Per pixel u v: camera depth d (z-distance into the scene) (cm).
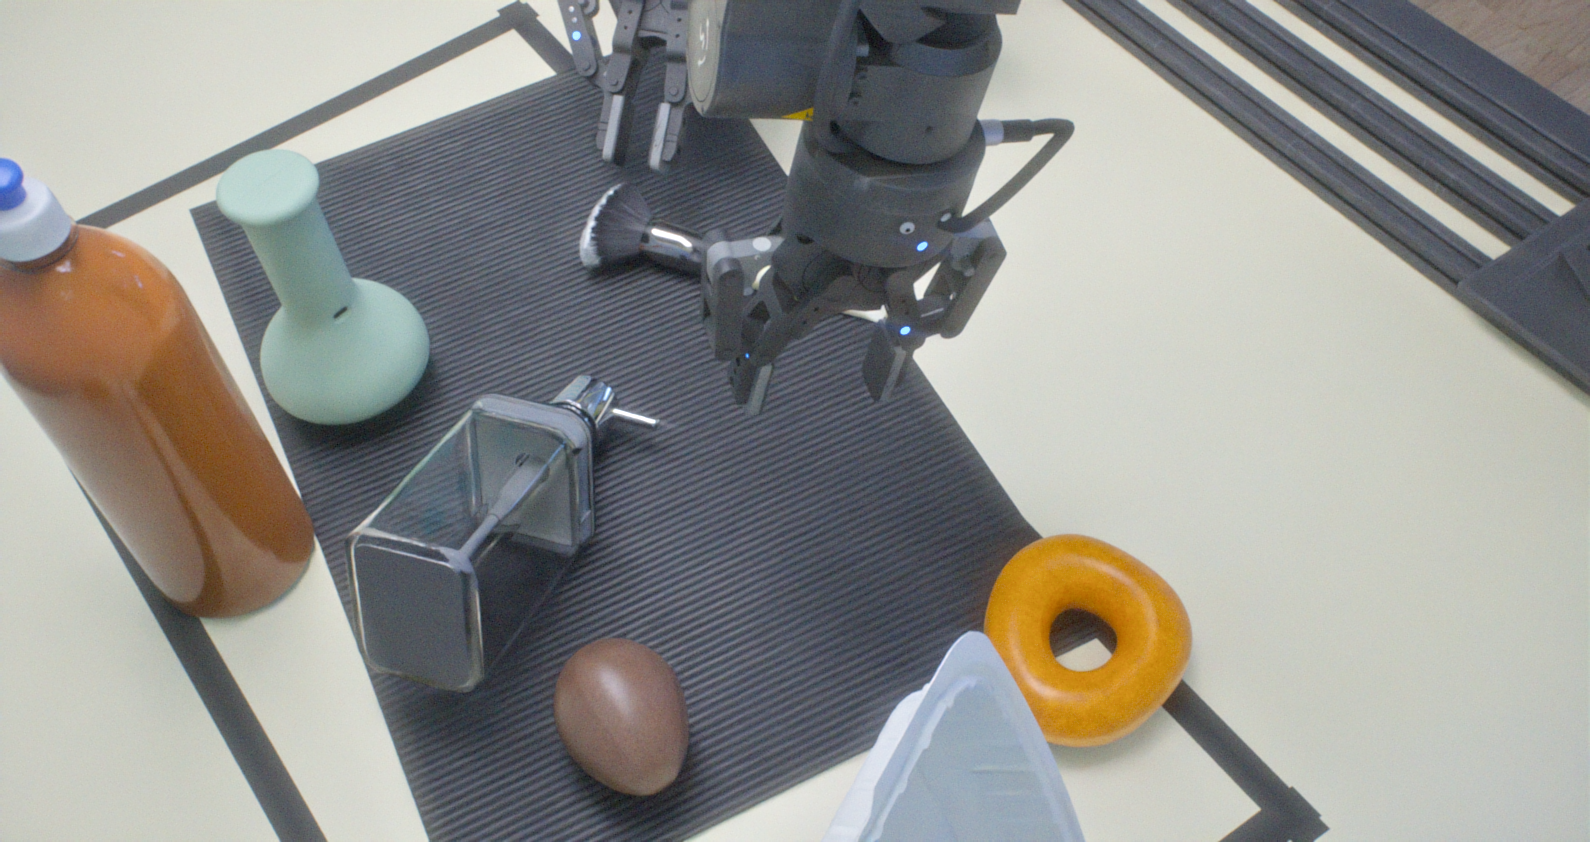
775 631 85.5
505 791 81.6
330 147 109.2
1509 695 81.0
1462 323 94.0
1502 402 90.7
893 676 83.5
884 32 62.2
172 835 82.2
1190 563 86.4
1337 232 98.5
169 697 86.5
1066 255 99.1
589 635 86.2
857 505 89.6
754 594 86.9
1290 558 86.1
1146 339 95.0
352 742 84.2
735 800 80.4
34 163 110.1
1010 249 99.8
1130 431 91.4
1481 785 78.6
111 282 73.1
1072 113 105.9
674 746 77.6
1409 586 84.7
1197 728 81.1
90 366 73.2
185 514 81.4
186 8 118.1
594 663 78.6
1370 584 85.0
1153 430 91.4
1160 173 102.3
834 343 96.2
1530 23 211.2
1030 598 81.1
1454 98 101.4
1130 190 101.7
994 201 72.3
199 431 78.8
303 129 110.3
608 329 98.1
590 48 100.3
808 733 82.1
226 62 114.6
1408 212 96.3
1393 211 96.4
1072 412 92.5
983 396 93.6
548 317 99.0
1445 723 80.4
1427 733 80.2
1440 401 91.1
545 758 82.4
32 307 72.1
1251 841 77.7
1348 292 95.9
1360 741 80.2
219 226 105.3
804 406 93.7
